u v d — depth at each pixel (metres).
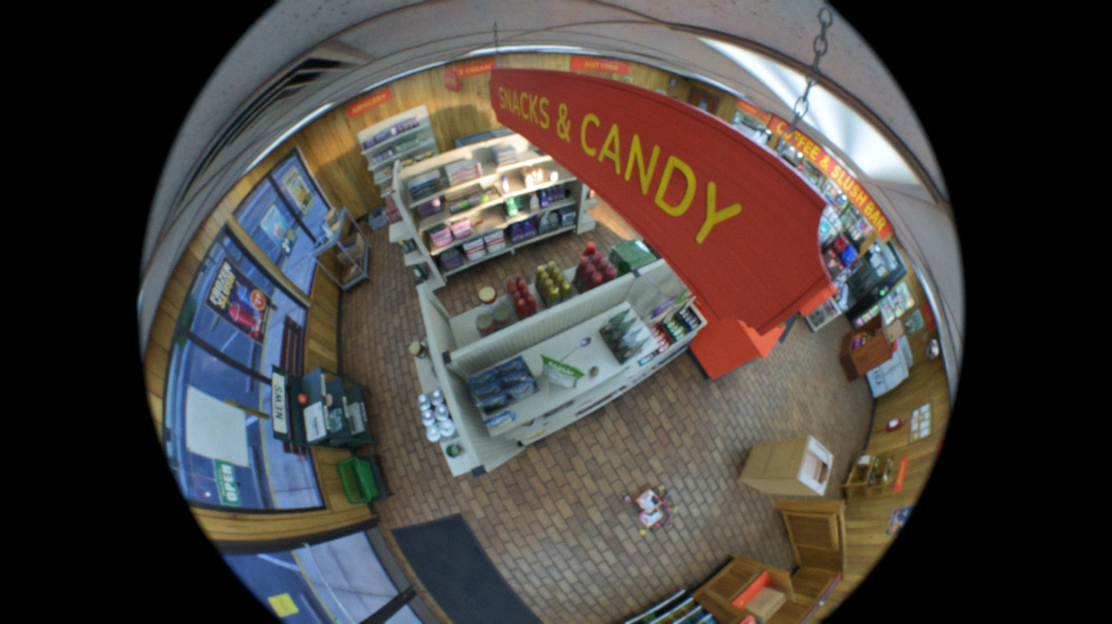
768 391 1.988
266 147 0.522
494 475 1.703
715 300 0.231
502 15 0.237
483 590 1.034
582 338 1.131
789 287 0.137
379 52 0.251
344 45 0.098
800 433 1.631
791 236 0.120
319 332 1.874
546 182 2.355
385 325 2.414
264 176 0.978
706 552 1.144
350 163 2.571
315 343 1.742
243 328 0.768
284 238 1.495
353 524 0.963
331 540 0.638
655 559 1.208
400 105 2.324
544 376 1.037
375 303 2.568
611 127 0.248
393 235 1.882
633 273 1.061
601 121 0.257
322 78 0.216
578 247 3.015
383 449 1.713
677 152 0.188
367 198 3.284
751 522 1.209
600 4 0.159
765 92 0.476
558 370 0.843
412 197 1.766
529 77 0.328
